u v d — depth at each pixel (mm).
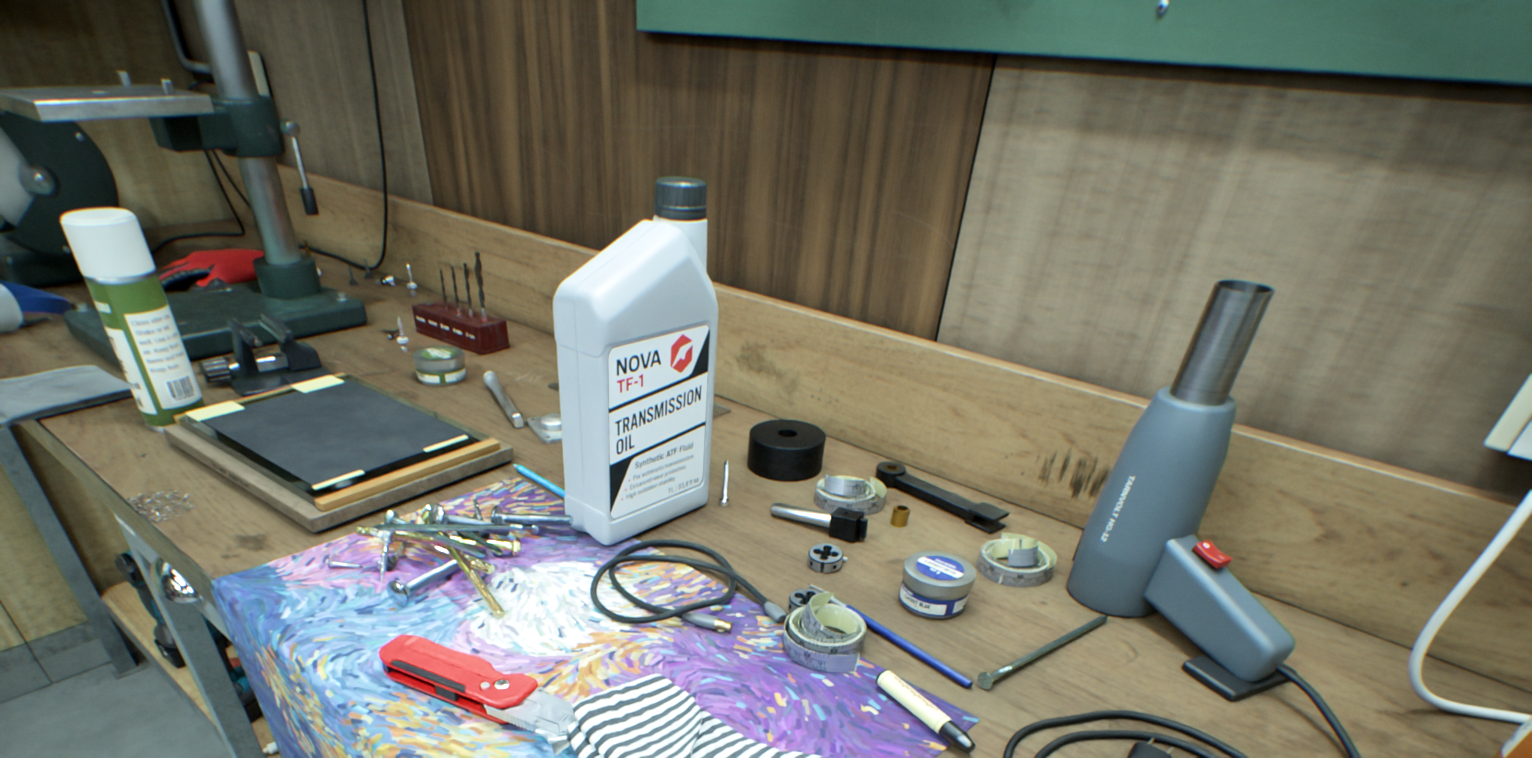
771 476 852
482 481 836
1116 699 595
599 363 631
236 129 1051
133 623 1820
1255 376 655
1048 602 691
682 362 688
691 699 562
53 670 1958
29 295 1239
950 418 829
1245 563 704
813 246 868
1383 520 624
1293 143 577
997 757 546
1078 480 769
